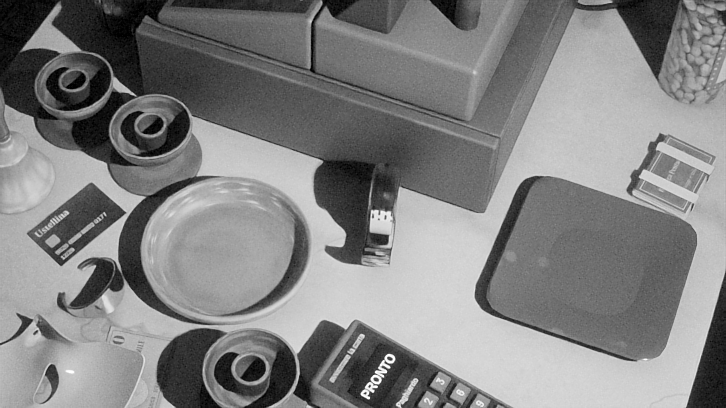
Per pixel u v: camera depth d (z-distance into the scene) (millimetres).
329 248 1176
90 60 1221
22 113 1229
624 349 1126
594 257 1195
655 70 1358
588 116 1307
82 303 1108
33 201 1160
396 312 1143
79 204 1170
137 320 1105
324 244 1178
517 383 1113
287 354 1053
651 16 1407
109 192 1184
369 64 1121
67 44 1291
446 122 1141
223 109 1217
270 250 1156
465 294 1162
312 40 1128
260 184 1176
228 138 1239
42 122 1219
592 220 1218
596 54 1362
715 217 1248
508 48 1204
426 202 1219
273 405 1015
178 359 1087
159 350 1089
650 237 1211
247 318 1090
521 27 1222
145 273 1104
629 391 1120
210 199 1178
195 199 1172
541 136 1284
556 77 1335
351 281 1157
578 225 1215
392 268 1170
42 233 1146
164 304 1119
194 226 1163
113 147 1211
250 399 1044
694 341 1159
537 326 1131
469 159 1153
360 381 1056
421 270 1173
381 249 1126
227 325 1114
